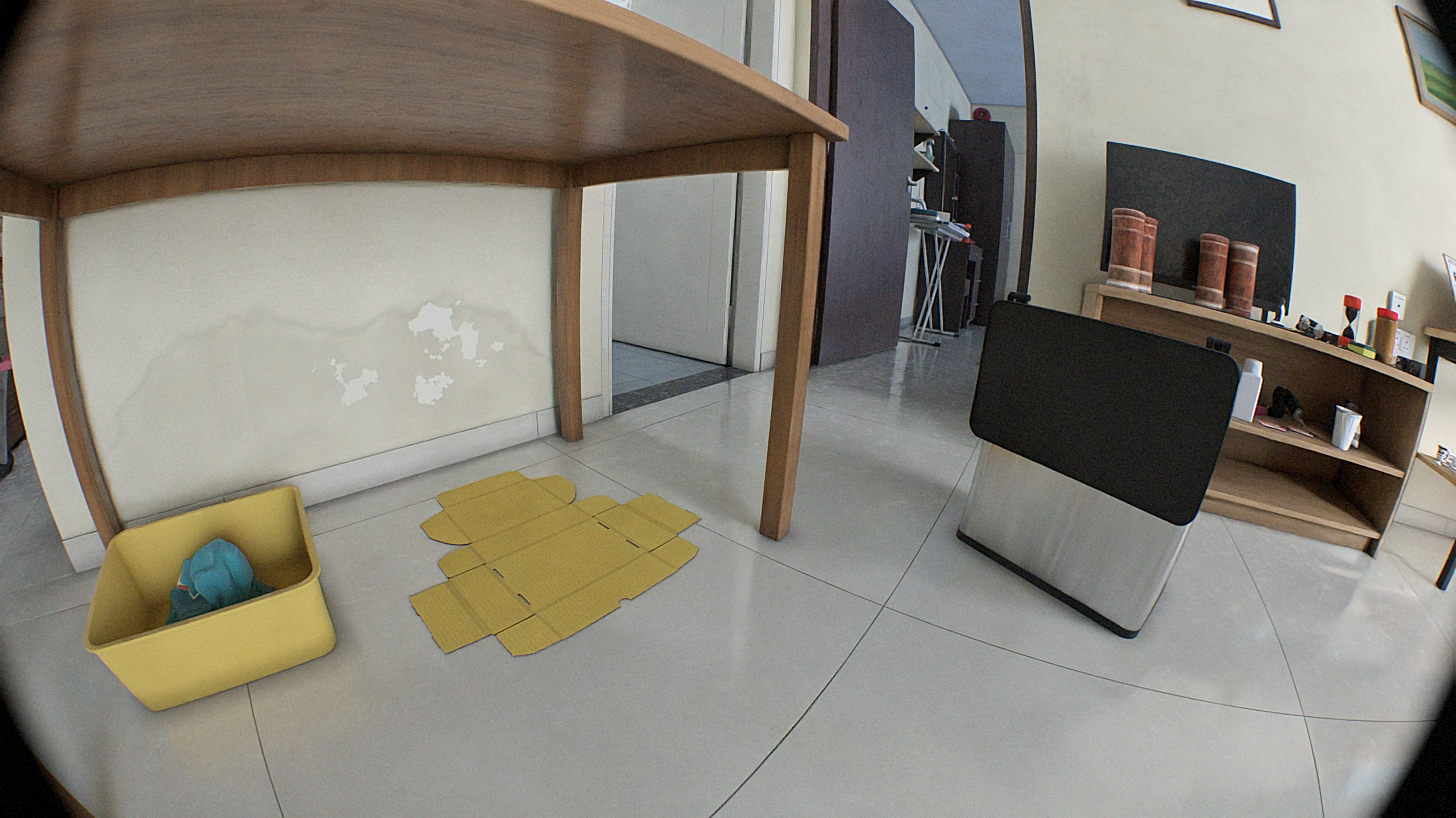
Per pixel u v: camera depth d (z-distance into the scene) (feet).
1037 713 1.427
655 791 1.220
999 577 2.413
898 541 2.847
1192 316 3.520
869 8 6.369
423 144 2.291
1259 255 2.628
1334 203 1.954
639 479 3.534
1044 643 1.833
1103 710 1.330
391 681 1.430
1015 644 1.866
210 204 1.609
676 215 6.996
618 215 7.724
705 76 1.514
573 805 1.114
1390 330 1.195
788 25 5.707
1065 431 2.051
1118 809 0.836
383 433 2.942
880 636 2.031
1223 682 1.168
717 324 6.929
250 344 2.035
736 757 1.389
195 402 1.737
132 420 1.334
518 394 3.878
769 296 6.699
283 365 2.252
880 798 1.179
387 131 1.874
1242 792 0.563
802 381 2.629
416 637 1.716
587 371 4.444
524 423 3.954
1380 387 1.589
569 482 3.371
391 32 0.882
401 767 1.061
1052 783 1.068
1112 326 1.783
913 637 2.007
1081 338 1.943
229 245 1.789
